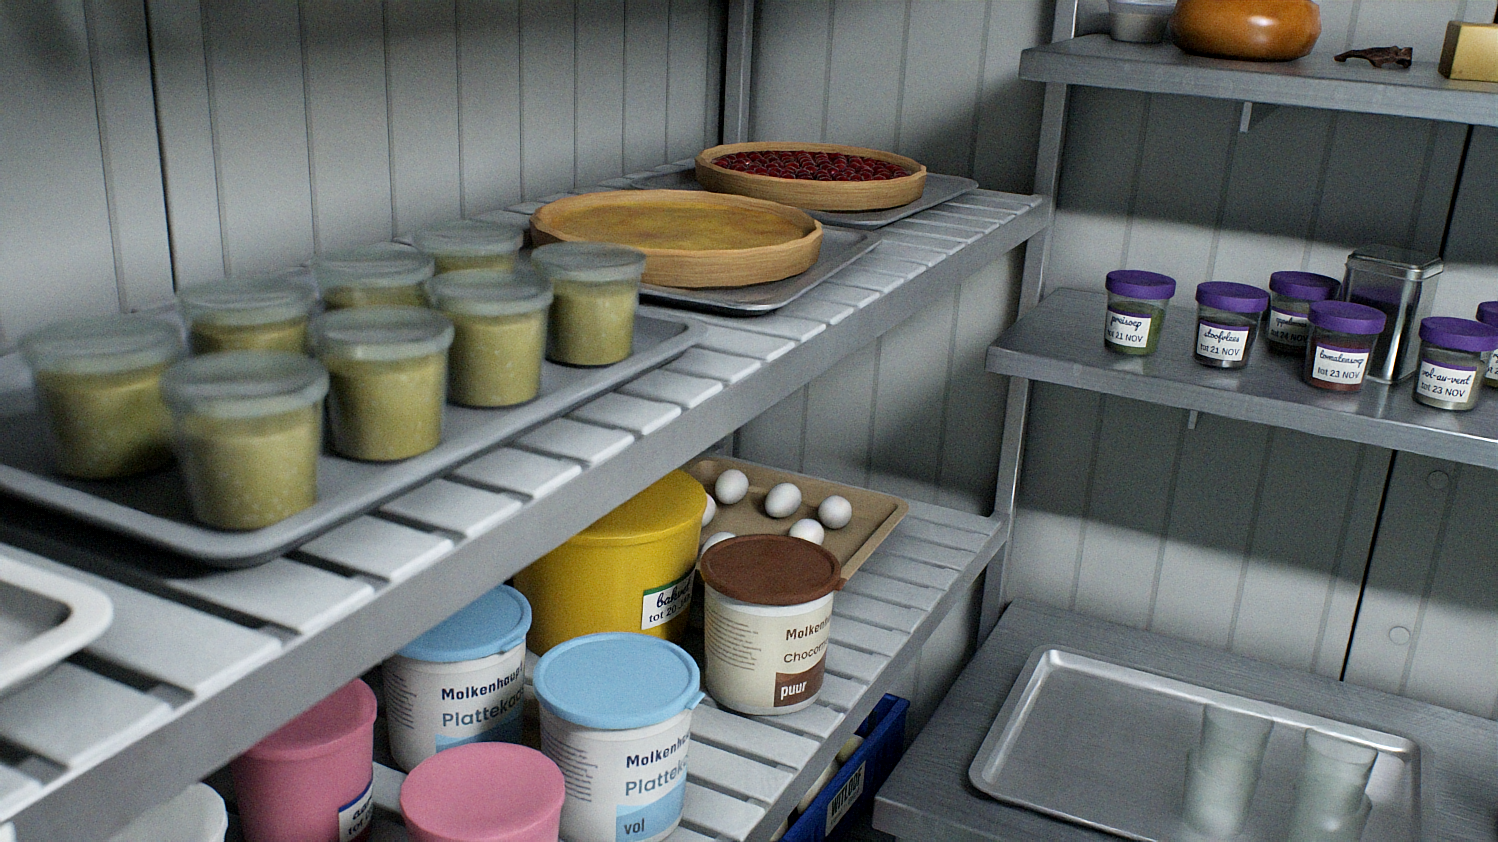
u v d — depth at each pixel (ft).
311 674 1.923
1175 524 5.554
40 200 3.044
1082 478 5.676
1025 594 5.954
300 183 3.740
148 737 1.673
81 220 3.148
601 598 4.237
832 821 5.542
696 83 5.611
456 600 2.206
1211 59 4.314
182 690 1.747
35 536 2.114
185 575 2.016
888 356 5.909
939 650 6.235
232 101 3.472
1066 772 4.684
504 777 3.183
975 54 5.350
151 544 2.060
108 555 2.062
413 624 2.115
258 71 3.528
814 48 5.641
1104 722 4.991
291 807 3.309
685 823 3.694
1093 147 5.252
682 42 5.442
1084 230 5.363
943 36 5.385
